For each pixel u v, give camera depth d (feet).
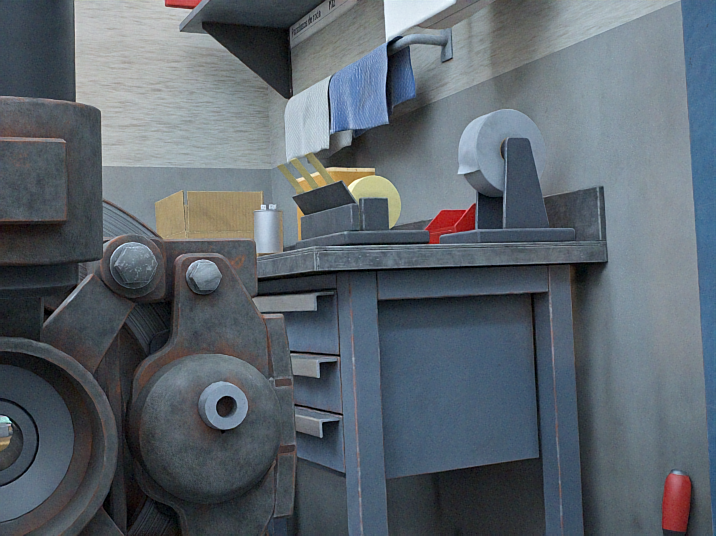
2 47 1.027
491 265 4.397
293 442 1.572
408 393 4.196
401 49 5.822
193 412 1.386
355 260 3.853
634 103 4.246
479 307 4.384
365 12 6.652
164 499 1.472
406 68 5.765
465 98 5.512
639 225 4.239
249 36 7.811
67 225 1.052
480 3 4.653
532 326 4.984
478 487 5.498
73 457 1.431
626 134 4.299
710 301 1.438
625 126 4.303
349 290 3.948
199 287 1.488
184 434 1.379
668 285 4.088
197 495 1.400
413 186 6.098
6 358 1.392
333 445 4.136
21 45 1.036
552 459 4.407
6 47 1.028
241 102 8.330
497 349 4.415
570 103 4.652
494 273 4.266
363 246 3.873
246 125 8.339
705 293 1.446
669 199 4.069
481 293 4.230
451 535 5.786
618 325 4.382
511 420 4.429
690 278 3.972
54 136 1.036
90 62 7.768
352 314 3.944
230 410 1.408
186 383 1.392
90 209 1.089
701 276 1.453
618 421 4.399
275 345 1.567
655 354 4.170
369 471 3.939
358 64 6.110
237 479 1.414
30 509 1.408
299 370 4.208
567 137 4.680
